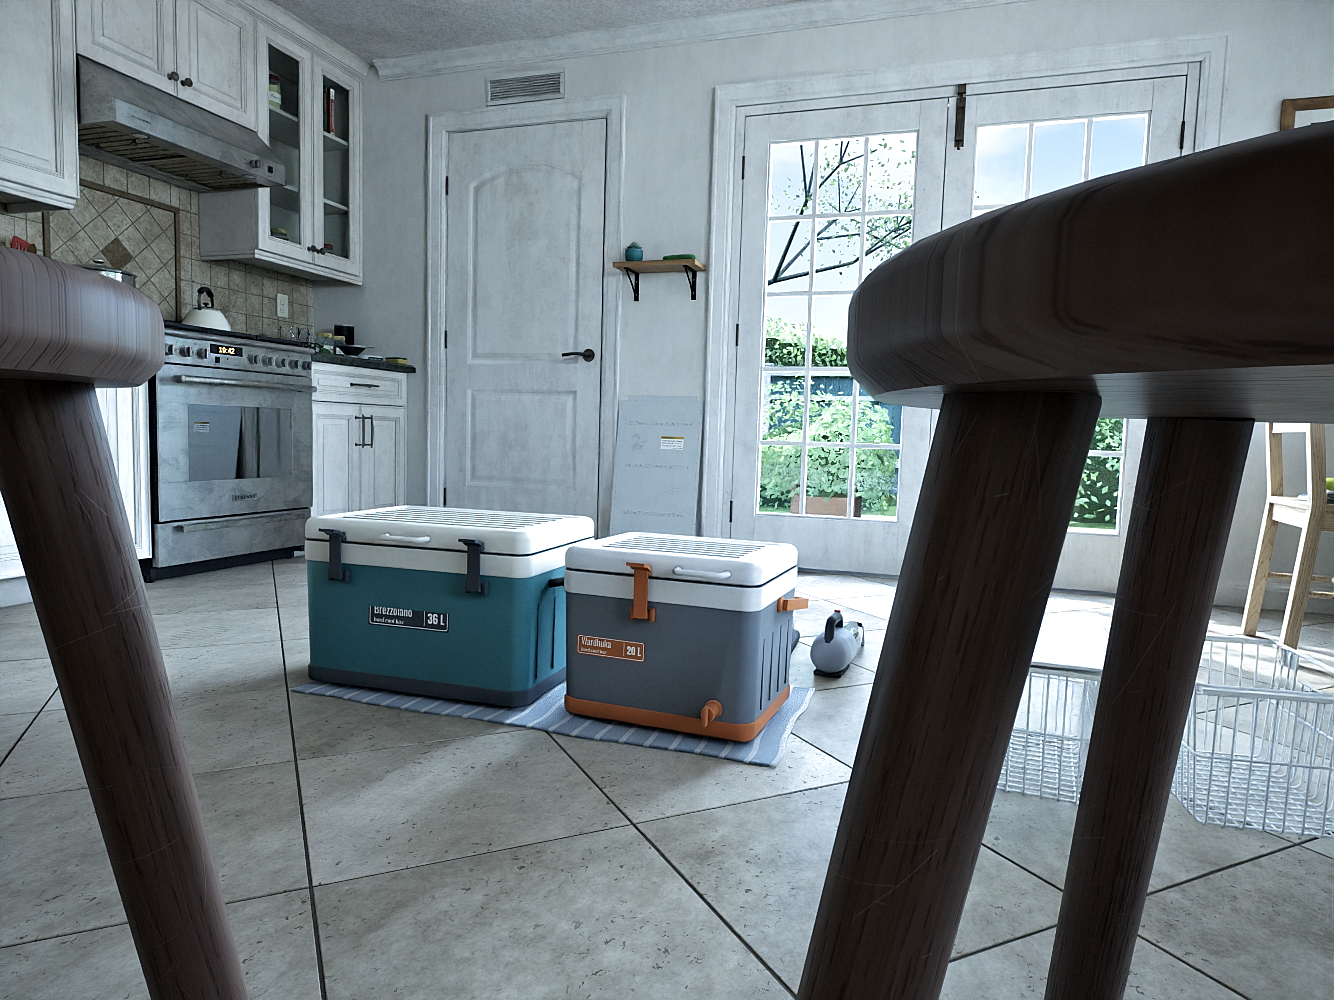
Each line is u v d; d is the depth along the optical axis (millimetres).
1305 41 3050
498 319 4179
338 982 908
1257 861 1235
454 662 1798
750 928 1030
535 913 1048
